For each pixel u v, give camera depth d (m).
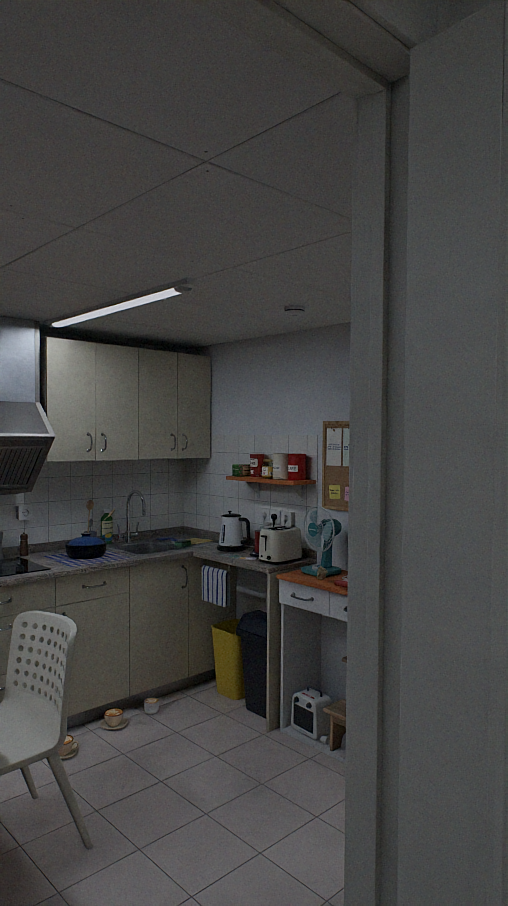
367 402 0.795
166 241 1.981
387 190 0.759
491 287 0.618
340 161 1.398
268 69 1.049
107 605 3.424
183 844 2.412
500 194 0.610
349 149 1.339
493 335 0.618
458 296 0.646
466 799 0.650
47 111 1.190
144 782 2.842
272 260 2.188
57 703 2.387
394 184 0.759
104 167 1.437
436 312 0.666
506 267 0.609
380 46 0.688
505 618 0.620
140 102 1.156
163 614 3.687
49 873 2.248
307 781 2.858
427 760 0.685
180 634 3.779
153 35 0.962
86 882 2.204
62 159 1.397
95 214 1.743
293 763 3.015
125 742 3.211
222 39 0.971
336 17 0.641
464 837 0.652
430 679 0.680
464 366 0.642
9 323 3.263
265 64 1.035
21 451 3.228
